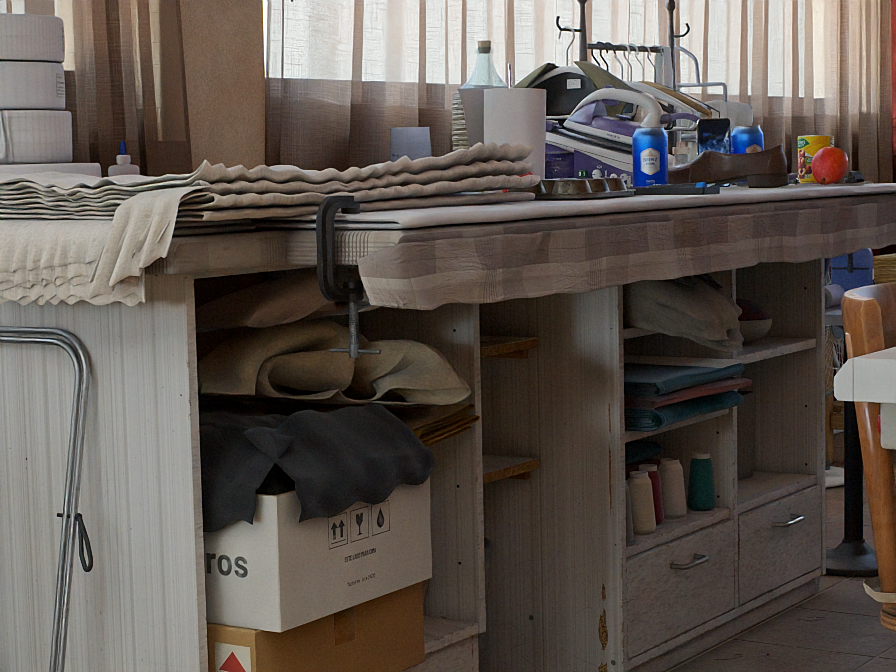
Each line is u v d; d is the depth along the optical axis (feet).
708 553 12.143
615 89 14.184
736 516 12.482
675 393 11.463
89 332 8.581
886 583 7.063
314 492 8.465
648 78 18.571
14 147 10.161
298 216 8.528
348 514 8.792
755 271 13.784
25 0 11.613
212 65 13.218
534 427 11.403
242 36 13.475
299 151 13.823
